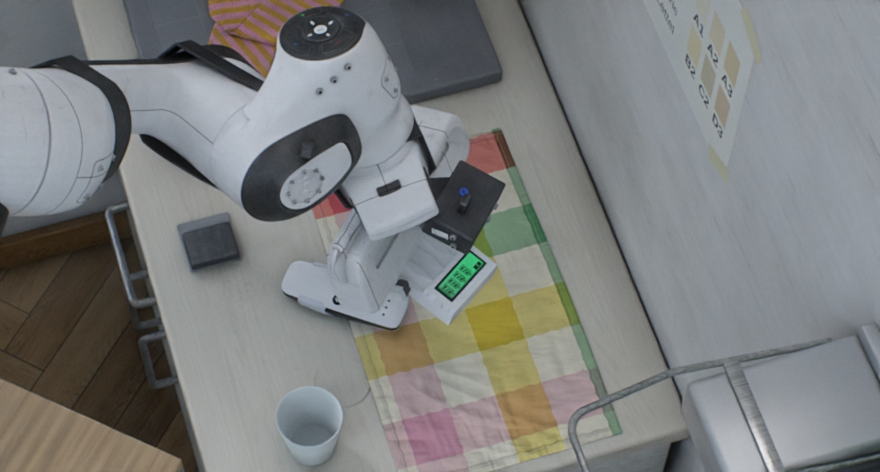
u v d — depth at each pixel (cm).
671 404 214.9
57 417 211.9
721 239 187.5
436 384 215.4
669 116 193.2
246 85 172.3
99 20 236.8
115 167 161.2
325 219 224.7
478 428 213.1
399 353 217.1
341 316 218.1
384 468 211.0
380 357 216.8
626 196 216.1
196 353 216.8
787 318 175.1
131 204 225.5
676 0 181.3
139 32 233.5
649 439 213.1
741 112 172.5
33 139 149.1
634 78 201.3
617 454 213.5
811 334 170.1
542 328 218.7
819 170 158.1
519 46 236.0
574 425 148.0
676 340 211.9
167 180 226.8
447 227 179.5
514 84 233.5
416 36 233.8
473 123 231.0
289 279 219.0
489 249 223.2
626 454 214.3
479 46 233.3
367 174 177.0
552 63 232.3
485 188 181.6
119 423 306.3
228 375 215.7
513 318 219.2
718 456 150.7
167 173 227.3
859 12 142.3
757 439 150.5
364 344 217.5
